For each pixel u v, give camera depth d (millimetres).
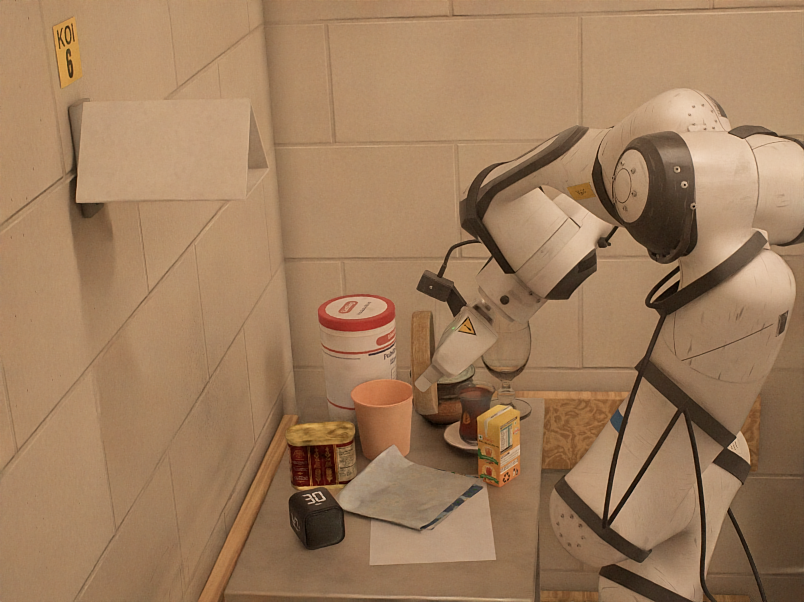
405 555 1803
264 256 2151
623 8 2074
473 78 2141
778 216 1238
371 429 2037
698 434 1281
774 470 2320
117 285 1465
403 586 1734
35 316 1243
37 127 1249
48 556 1271
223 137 1311
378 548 1823
